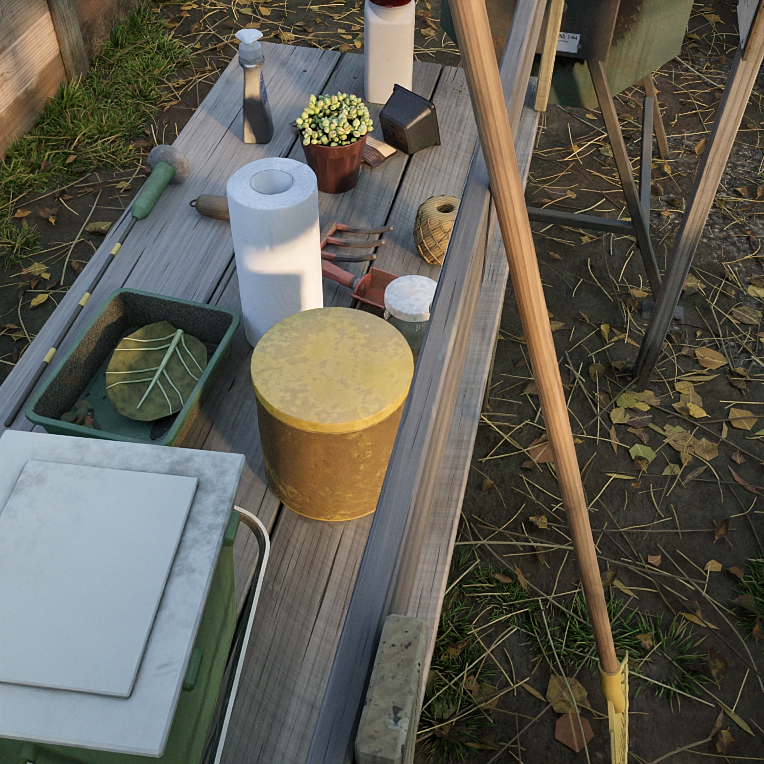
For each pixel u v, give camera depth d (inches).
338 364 34.83
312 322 36.43
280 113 59.76
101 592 25.66
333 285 47.90
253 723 31.68
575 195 108.79
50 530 27.07
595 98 81.93
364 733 15.80
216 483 28.60
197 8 142.06
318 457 34.41
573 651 67.96
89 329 42.17
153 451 29.45
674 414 84.64
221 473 28.88
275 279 40.44
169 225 51.23
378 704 16.16
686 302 95.95
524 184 54.77
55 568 26.17
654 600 71.38
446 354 23.29
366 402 33.50
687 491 78.80
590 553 41.14
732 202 108.57
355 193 53.68
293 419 33.05
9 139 111.74
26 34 111.89
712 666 66.94
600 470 80.22
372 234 50.26
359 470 35.30
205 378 40.12
